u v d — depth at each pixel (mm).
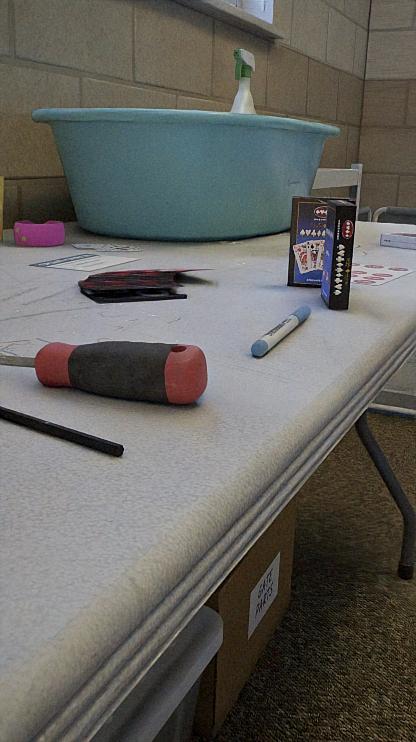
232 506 307
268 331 544
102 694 228
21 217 1361
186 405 408
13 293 708
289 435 375
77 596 230
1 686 191
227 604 1118
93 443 342
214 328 591
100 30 1496
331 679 1291
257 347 508
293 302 707
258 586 1257
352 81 3188
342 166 3239
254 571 1226
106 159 1105
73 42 1422
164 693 792
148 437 360
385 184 3425
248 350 527
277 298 724
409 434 2460
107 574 243
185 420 385
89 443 343
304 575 1610
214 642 884
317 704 1231
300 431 387
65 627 215
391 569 1644
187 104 1872
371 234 1373
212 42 1951
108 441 341
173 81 1791
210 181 1109
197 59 1886
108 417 386
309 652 1360
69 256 967
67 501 292
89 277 755
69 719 210
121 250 1033
